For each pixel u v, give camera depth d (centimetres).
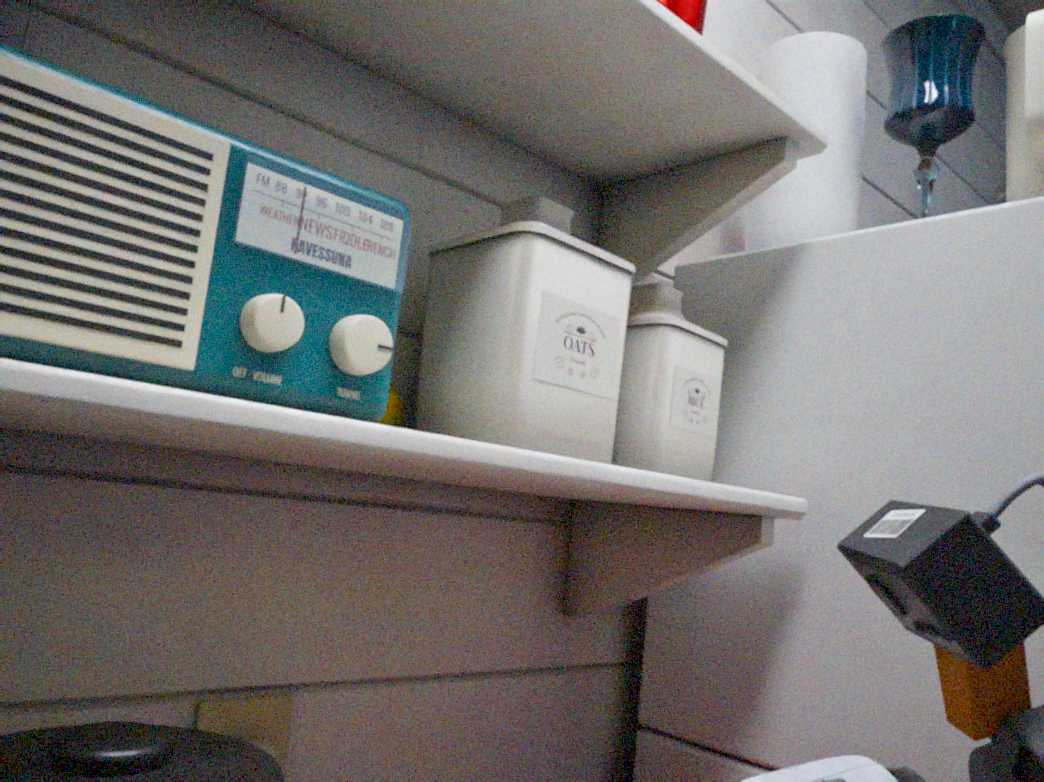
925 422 65.3
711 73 61.7
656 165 78.4
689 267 85.3
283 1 58.3
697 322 83.3
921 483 64.7
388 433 40.7
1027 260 61.8
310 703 61.3
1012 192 69.7
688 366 67.4
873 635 65.4
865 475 68.1
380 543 65.9
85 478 51.6
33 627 49.4
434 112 70.9
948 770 59.9
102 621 51.9
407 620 67.4
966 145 155.4
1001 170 168.1
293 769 60.2
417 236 69.2
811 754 67.4
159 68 55.4
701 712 75.5
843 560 68.2
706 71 61.5
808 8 115.9
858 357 70.3
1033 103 63.9
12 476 48.9
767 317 77.5
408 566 67.6
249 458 58.4
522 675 75.8
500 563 74.3
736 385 78.7
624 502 70.4
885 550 30.3
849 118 82.1
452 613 70.5
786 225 80.8
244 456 55.1
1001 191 167.7
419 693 67.9
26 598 49.2
